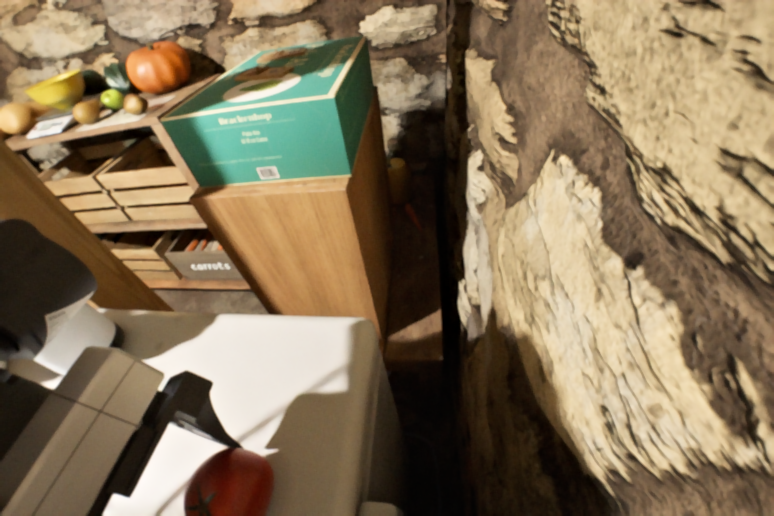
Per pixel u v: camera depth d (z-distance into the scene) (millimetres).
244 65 588
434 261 958
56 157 1468
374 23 947
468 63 501
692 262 102
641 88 106
